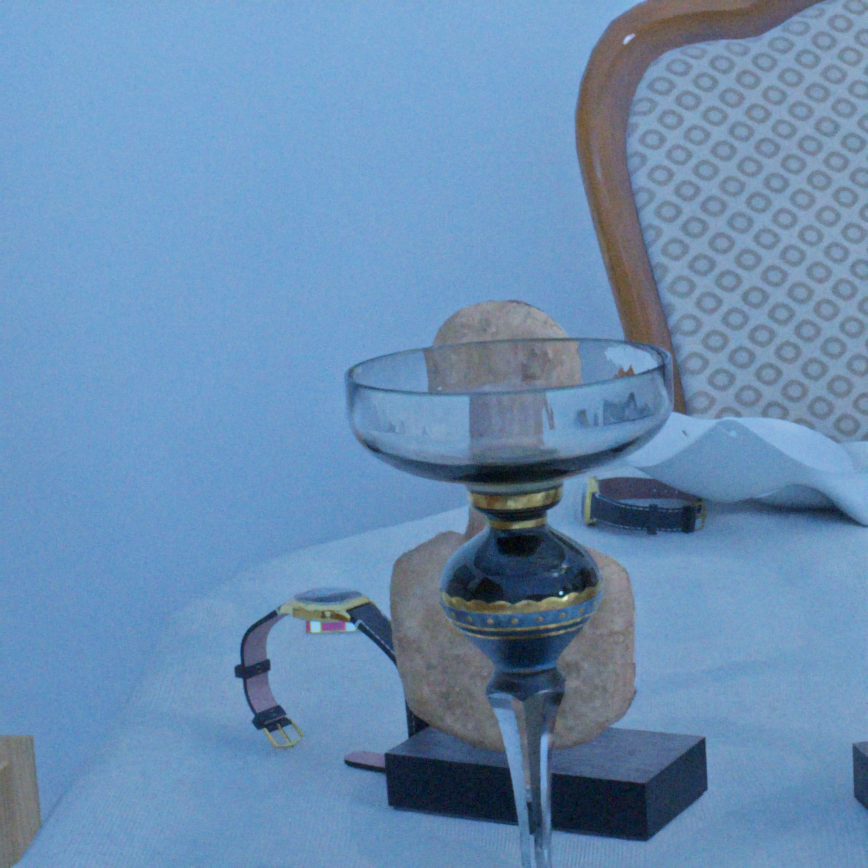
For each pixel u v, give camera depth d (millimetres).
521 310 757
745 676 926
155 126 2213
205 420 2226
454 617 647
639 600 1052
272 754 851
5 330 2215
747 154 1605
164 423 2225
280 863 736
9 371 2217
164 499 2227
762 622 1005
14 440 2219
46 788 2234
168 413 2224
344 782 816
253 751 854
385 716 892
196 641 985
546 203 2230
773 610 1023
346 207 2223
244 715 898
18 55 2205
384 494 2236
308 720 891
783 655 953
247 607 1039
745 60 1624
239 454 2229
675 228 1597
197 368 2224
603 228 1604
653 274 1603
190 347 2223
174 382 2223
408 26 2218
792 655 952
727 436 1111
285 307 2225
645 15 1637
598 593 655
